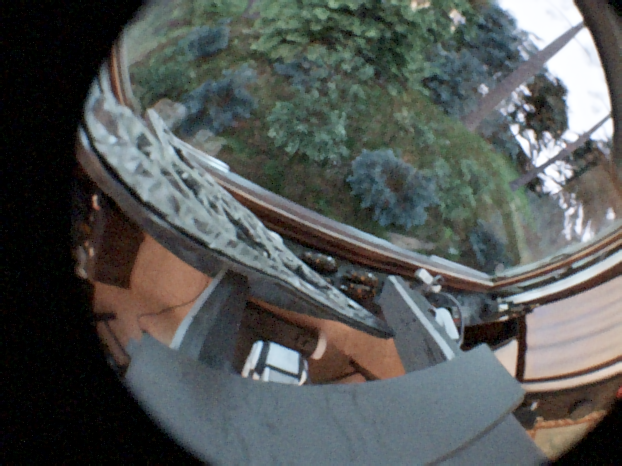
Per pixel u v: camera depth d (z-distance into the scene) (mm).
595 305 482
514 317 1057
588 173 7147
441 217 2457
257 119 1531
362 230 1682
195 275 670
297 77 1994
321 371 830
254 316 668
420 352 54
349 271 533
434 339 50
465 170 3643
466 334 1475
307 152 1608
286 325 755
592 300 526
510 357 700
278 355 379
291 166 1549
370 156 2083
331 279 503
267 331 680
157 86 523
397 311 78
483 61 7525
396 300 81
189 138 1003
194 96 899
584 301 596
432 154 3209
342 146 2043
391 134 2783
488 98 5860
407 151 2842
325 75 1898
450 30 4613
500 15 4410
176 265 598
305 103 1704
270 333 684
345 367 923
